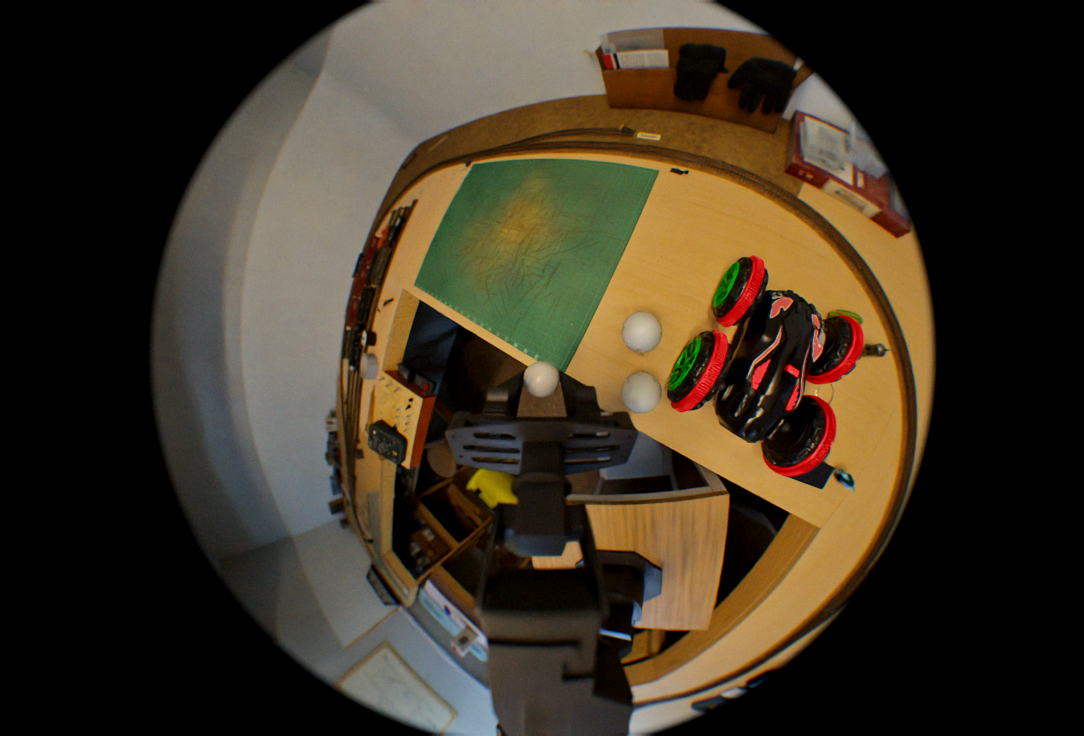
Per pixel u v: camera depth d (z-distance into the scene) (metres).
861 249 0.118
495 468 0.159
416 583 0.861
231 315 0.420
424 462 2.220
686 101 0.203
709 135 0.226
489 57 0.261
